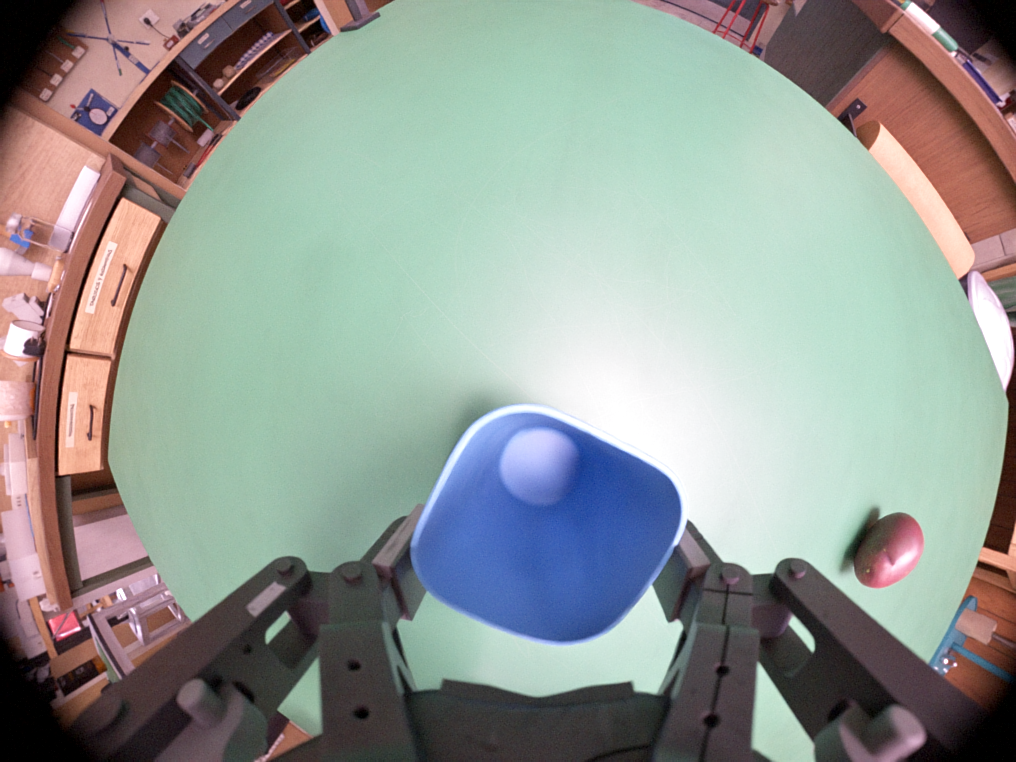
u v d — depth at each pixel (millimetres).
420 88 198
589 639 63
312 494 170
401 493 168
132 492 181
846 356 160
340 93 207
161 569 168
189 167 975
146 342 197
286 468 172
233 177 207
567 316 172
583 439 125
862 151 178
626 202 177
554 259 176
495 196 181
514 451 165
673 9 1151
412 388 173
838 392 158
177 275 200
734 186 176
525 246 177
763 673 134
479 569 88
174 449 180
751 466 159
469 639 157
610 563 86
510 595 81
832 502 150
